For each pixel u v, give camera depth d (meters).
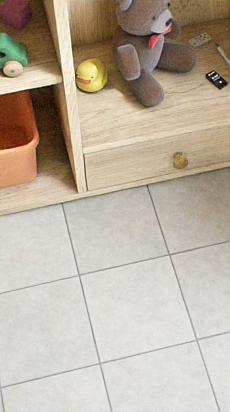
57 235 1.526
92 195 1.575
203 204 1.560
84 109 1.418
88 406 1.325
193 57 1.427
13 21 1.235
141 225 1.535
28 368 1.367
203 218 1.541
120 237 1.520
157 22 1.290
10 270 1.482
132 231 1.527
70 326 1.412
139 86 1.383
